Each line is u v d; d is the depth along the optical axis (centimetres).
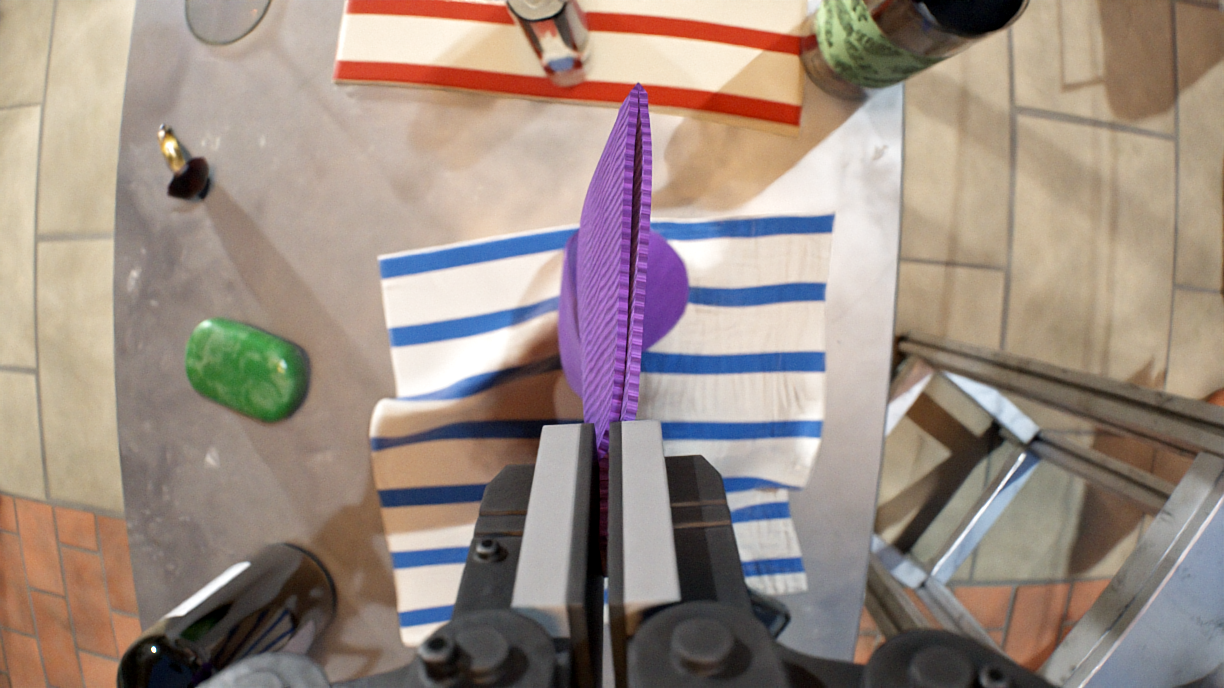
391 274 45.4
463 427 46.1
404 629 47.4
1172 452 53.1
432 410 44.0
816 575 46.1
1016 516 127.3
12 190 131.2
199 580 48.7
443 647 5.5
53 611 141.4
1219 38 114.9
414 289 45.4
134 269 46.5
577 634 6.5
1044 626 129.0
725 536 7.8
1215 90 116.1
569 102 43.7
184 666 31.5
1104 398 63.1
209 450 47.5
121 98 127.9
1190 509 44.1
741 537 46.0
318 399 46.6
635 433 9.2
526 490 8.9
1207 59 115.5
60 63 127.9
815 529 45.8
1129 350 122.7
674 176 44.0
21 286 133.3
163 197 45.8
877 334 44.3
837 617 46.3
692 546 7.7
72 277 132.5
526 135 44.2
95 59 127.4
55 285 132.9
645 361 45.1
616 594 6.5
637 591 6.5
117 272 46.6
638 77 43.3
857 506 45.5
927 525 128.2
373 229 45.3
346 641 48.4
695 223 44.0
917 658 5.1
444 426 45.8
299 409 46.8
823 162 43.4
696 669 5.4
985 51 118.7
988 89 119.5
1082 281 122.1
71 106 128.7
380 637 48.2
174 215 45.9
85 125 128.9
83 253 131.8
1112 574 127.5
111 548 138.2
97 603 140.2
